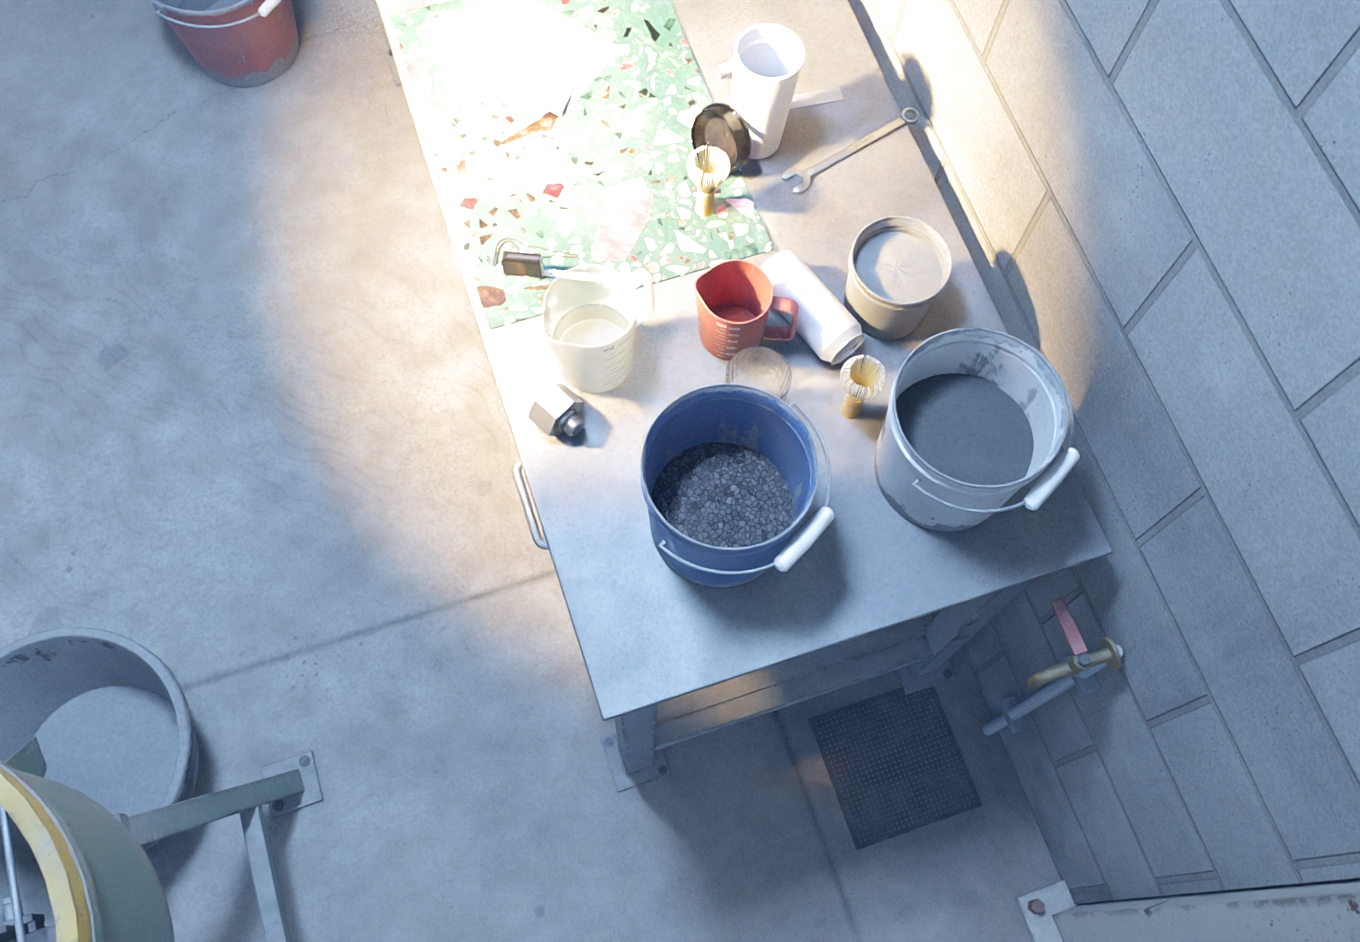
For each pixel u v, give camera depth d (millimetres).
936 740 2239
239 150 2658
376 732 2223
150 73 2724
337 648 2276
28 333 2490
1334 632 1206
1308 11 998
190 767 2102
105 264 2551
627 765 2099
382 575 2328
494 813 2178
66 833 1298
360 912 2114
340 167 2648
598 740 2227
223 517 2361
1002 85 1523
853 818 2186
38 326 2496
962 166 1699
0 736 2126
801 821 2185
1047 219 1513
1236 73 1103
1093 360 1506
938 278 1568
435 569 2334
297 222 2597
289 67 2738
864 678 2110
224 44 2555
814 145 1742
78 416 2428
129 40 2754
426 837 2161
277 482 2389
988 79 1553
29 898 1512
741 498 1489
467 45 1783
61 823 1303
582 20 1807
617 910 2125
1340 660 1210
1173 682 1552
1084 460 1607
